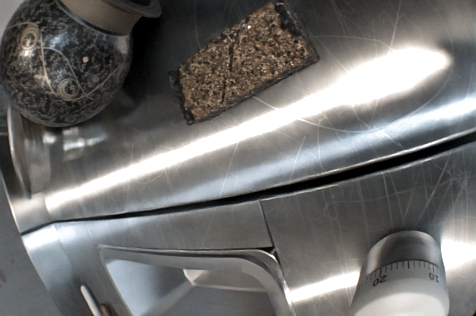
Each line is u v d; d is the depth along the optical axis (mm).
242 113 180
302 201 169
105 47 160
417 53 111
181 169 223
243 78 151
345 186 151
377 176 139
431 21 100
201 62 164
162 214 252
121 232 311
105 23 151
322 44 141
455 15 89
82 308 502
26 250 454
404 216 132
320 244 167
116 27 161
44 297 444
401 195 131
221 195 205
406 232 127
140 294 396
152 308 402
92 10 138
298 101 157
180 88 179
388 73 123
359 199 147
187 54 195
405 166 128
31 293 420
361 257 151
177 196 233
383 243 133
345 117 143
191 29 189
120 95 252
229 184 199
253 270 199
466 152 103
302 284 181
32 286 430
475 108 95
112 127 270
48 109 155
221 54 155
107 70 170
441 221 117
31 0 125
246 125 181
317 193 162
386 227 139
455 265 110
